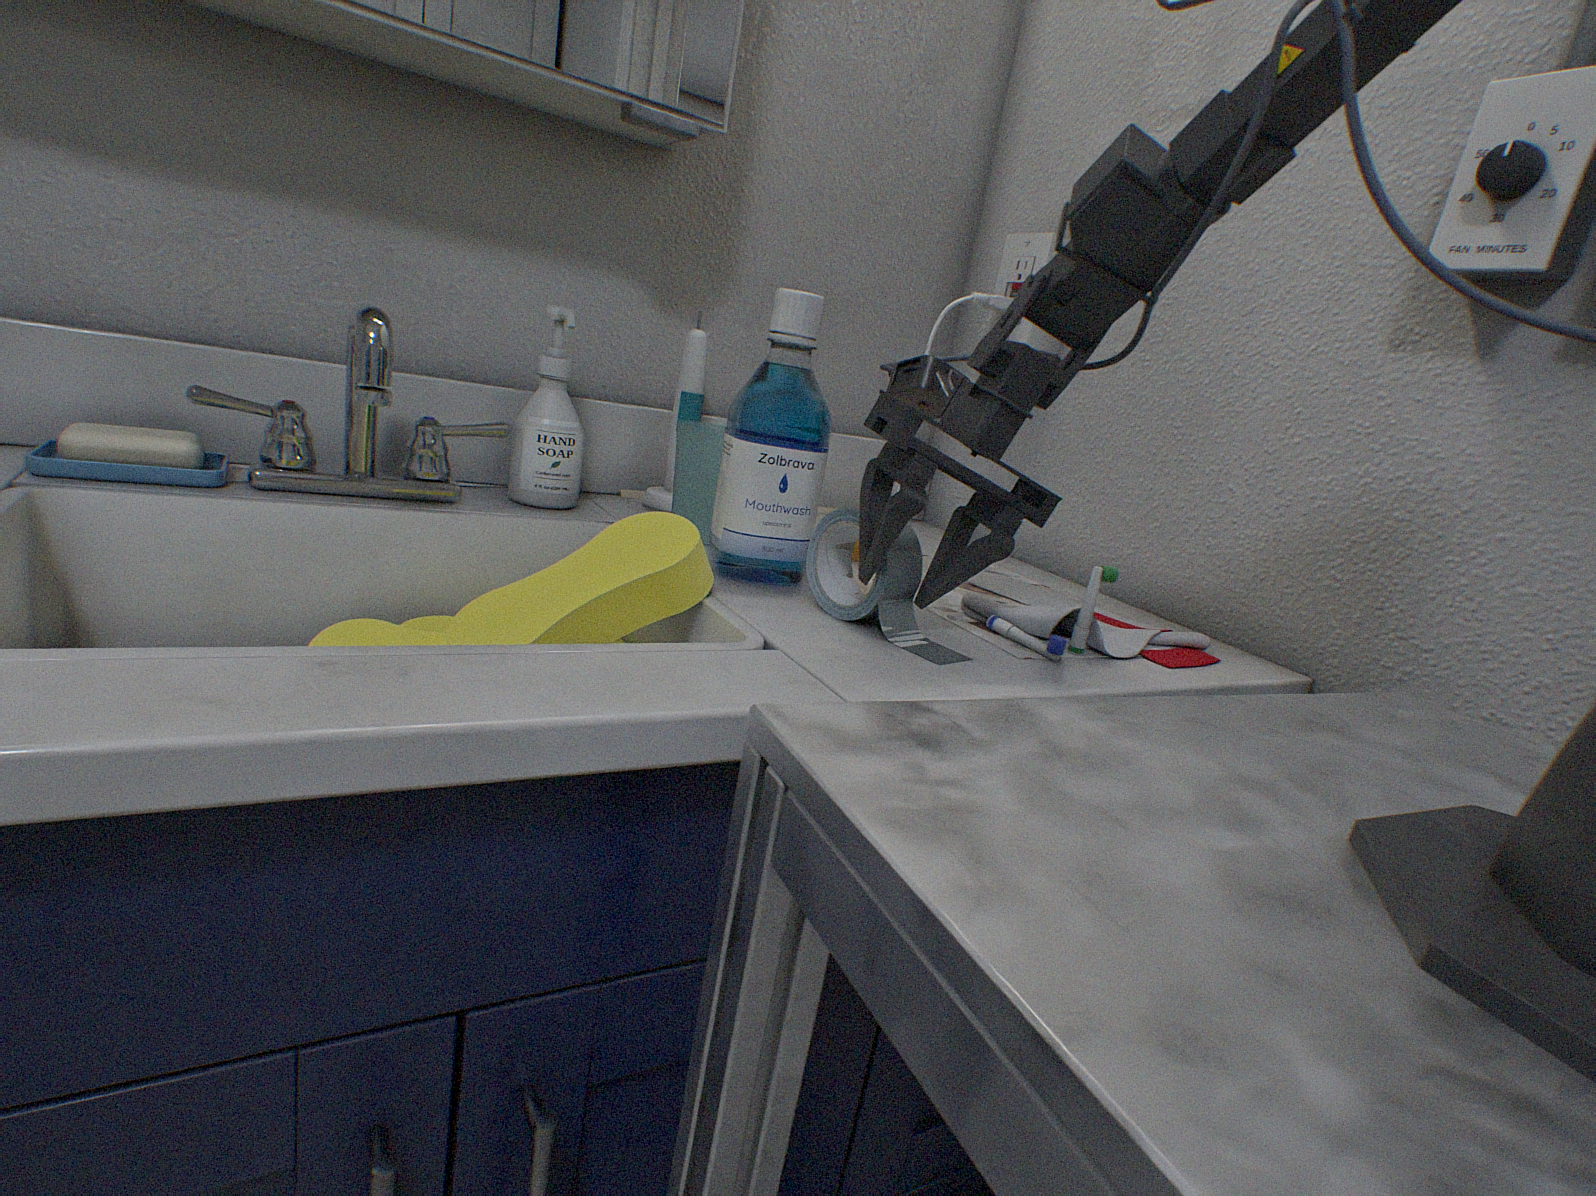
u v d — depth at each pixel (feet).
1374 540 2.170
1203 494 2.577
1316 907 0.921
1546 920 0.881
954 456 3.542
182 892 1.158
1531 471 1.896
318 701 1.177
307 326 2.460
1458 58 2.019
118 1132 1.223
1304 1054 0.691
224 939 1.205
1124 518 2.820
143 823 1.107
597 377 2.901
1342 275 2.239
